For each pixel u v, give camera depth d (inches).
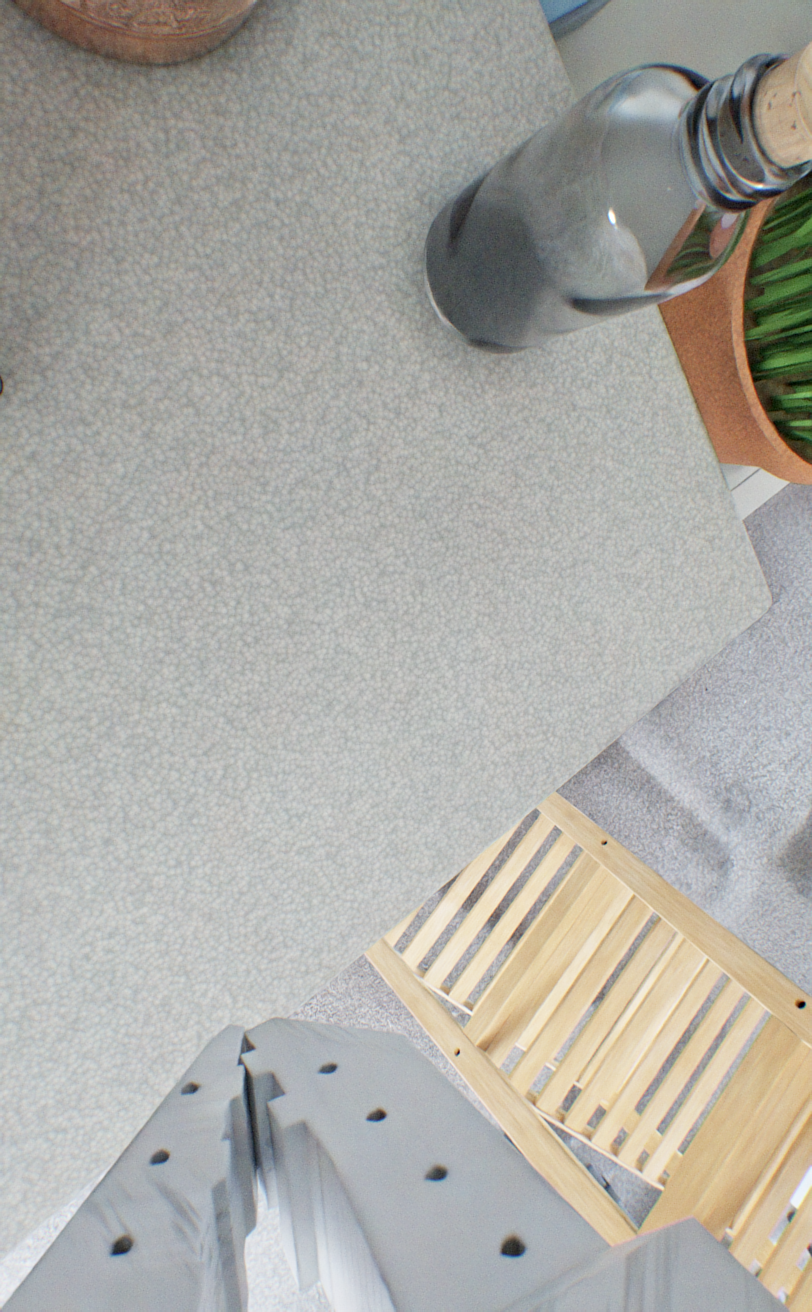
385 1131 3.02
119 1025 7.84
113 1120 7.94
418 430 8.25
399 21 7.60
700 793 60.34
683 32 13.41
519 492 8.83
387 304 7.93
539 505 8.96
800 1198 62.66
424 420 8.26
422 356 8.15
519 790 9.38
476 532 8.68
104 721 7.39
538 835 48.94
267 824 8.17
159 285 7.07
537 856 54.94
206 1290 2.51
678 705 58.24
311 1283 3.26
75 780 7.36
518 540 8.91
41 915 7.40
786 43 14.30
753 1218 26.21
